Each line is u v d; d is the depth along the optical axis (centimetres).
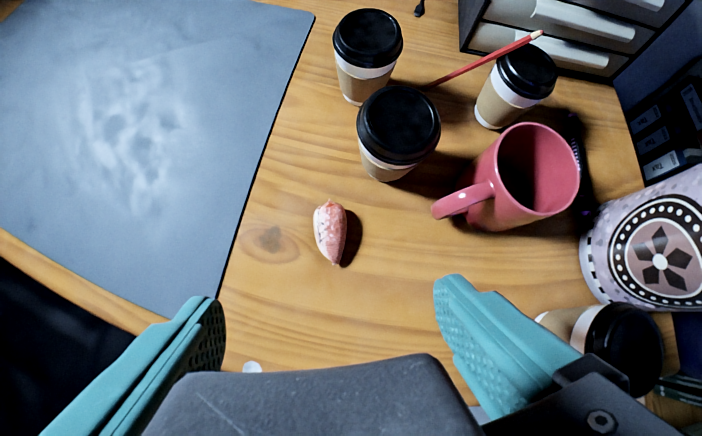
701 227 13.7
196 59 33.6
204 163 25.9
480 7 35.1
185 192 23.6
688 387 44.3
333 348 17.7
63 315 21.1
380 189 27.8
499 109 29.4
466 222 26.5
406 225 25.7
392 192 27.7
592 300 21.4
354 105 33.6
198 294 18.2
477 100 33.8
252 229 23.2
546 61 28.0
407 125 21.5
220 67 33.5
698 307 13.1
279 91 32.9
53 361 17.4
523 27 36.5
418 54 40.0
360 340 18.5
